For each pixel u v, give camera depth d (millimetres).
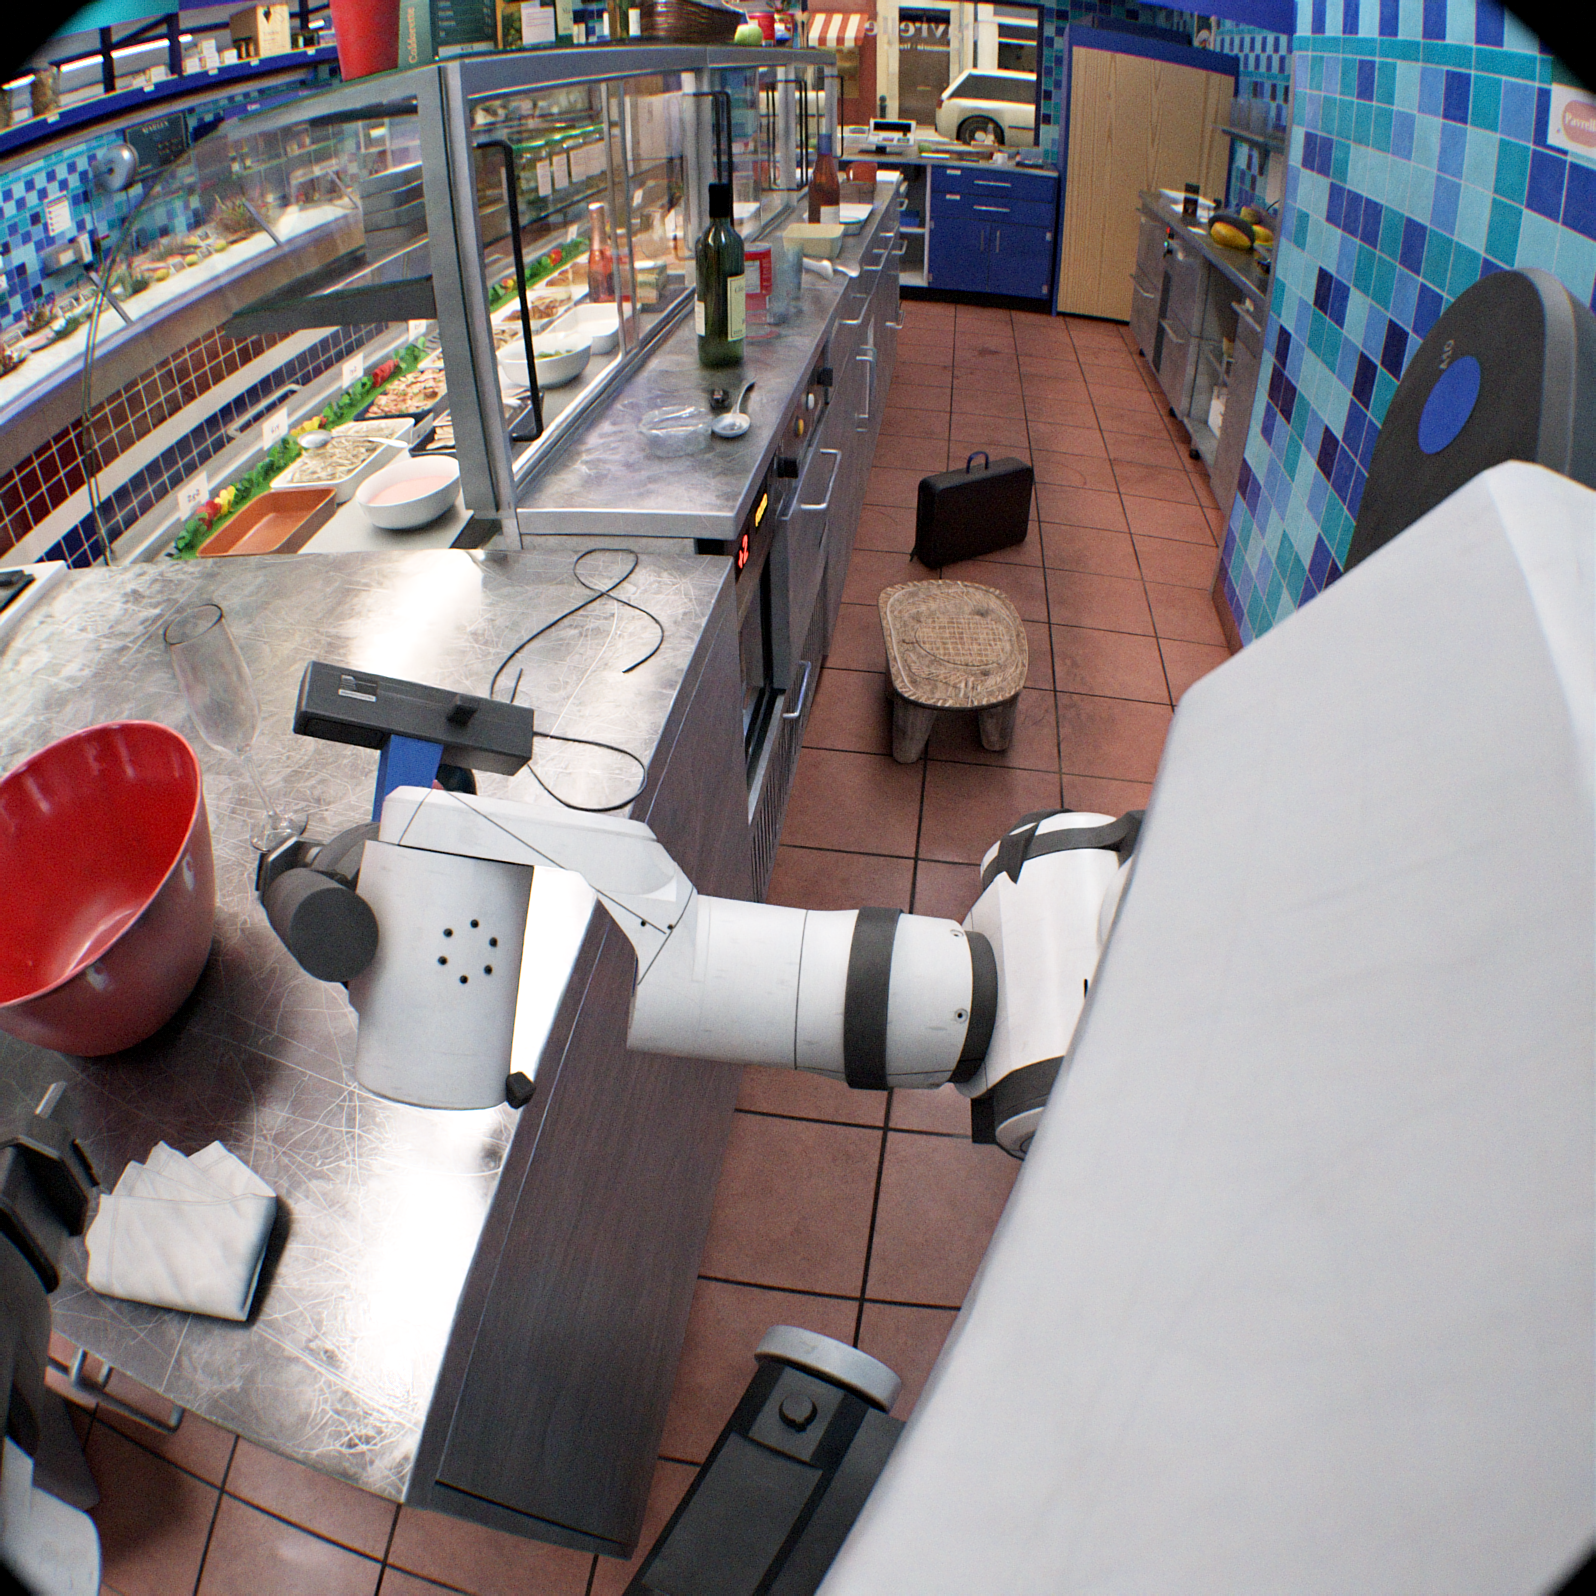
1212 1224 59
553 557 1078
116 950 504
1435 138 1025
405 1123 586
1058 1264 67
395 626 992
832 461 1955
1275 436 2079
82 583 1154
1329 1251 50
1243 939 80
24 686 970
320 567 1101
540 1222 636
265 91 5510
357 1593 954
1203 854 94
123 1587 852
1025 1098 350
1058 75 5563
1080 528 2959
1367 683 92
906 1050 377
